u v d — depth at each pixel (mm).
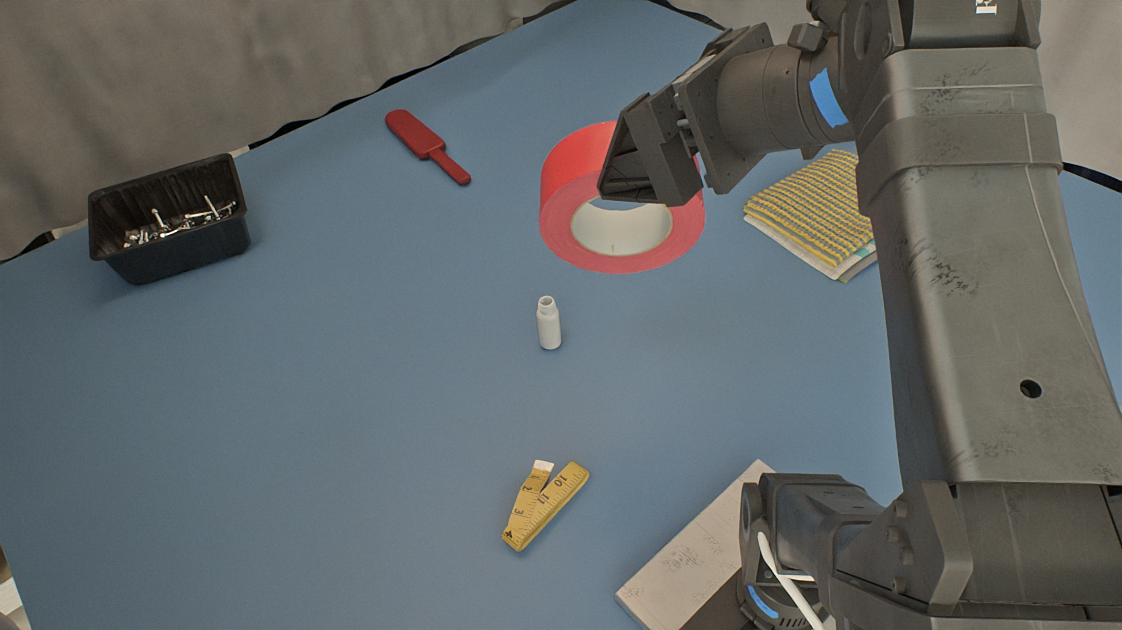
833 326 837
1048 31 946
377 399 805
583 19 1384
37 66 931
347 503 721
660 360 819
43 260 1000
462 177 1043
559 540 682
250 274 956
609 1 1428
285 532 704
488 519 700
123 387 838
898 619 235
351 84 1221
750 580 551
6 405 831
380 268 948
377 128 1172
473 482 728
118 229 1002
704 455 734
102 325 908
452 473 737
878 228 295
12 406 829
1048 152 269
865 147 312
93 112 992
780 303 866
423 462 747
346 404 803
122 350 878
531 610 639
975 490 239
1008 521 234
